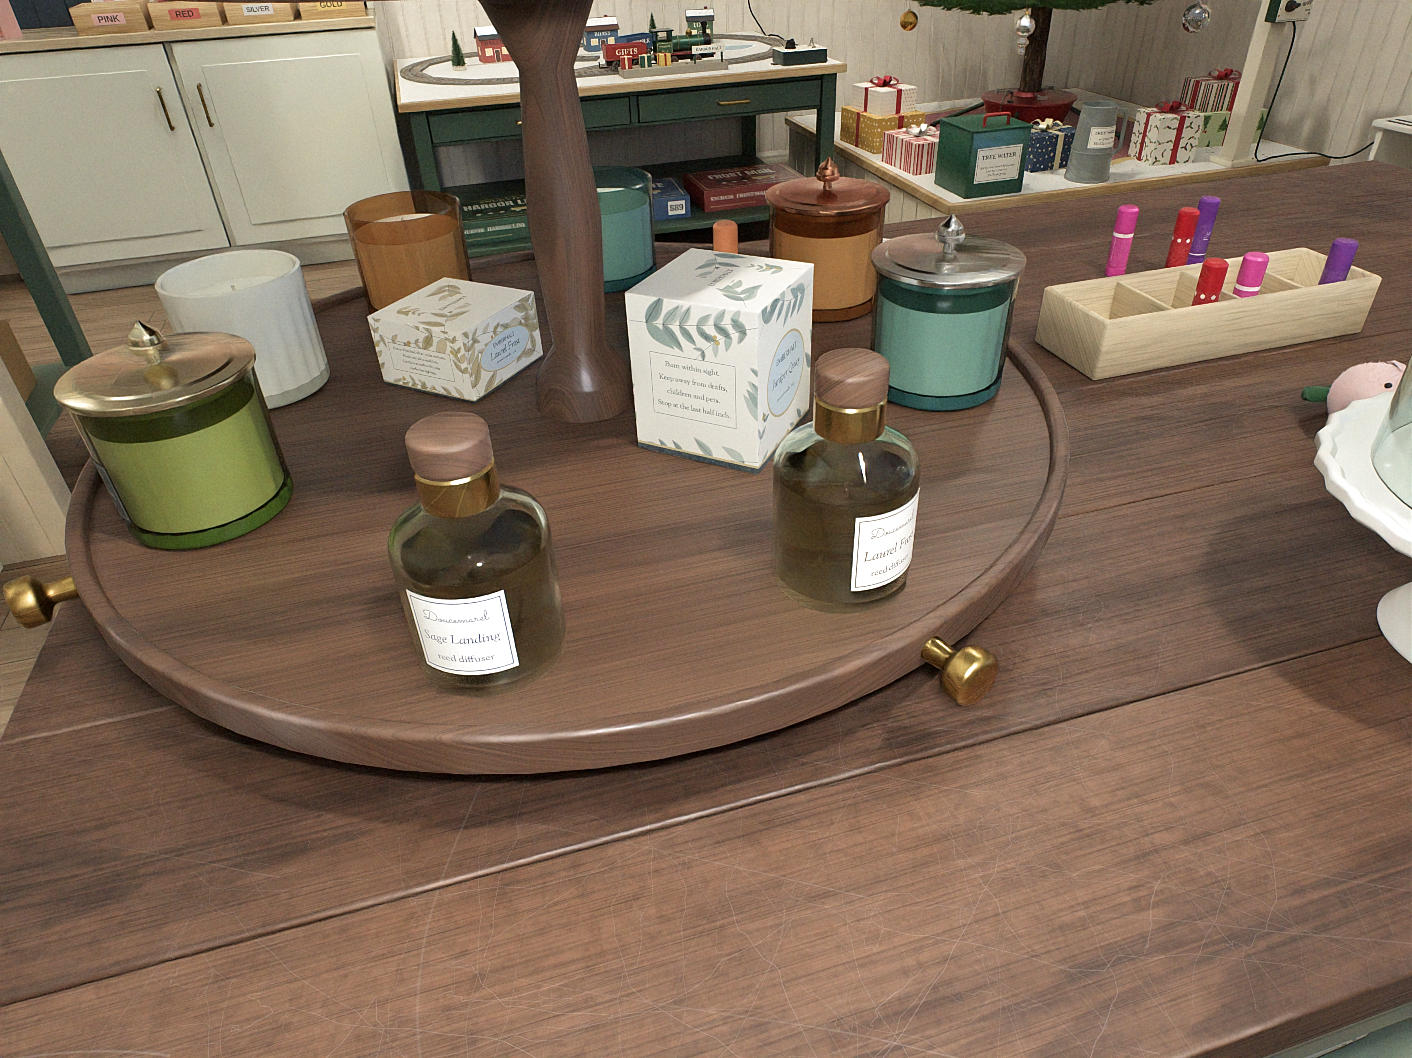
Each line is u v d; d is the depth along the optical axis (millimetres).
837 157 3492
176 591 457
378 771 437
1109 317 810
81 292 3284
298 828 412
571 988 348
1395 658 475
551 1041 332
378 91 3153
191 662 414
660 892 379
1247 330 760
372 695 392
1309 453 641
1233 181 1190
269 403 612
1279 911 363
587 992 346
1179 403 707
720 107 3015
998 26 4046
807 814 408
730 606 432
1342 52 3055
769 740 444
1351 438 472
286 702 382
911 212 3024
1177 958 349
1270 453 643
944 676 393
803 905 372
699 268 528
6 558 1923
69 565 467
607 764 373
